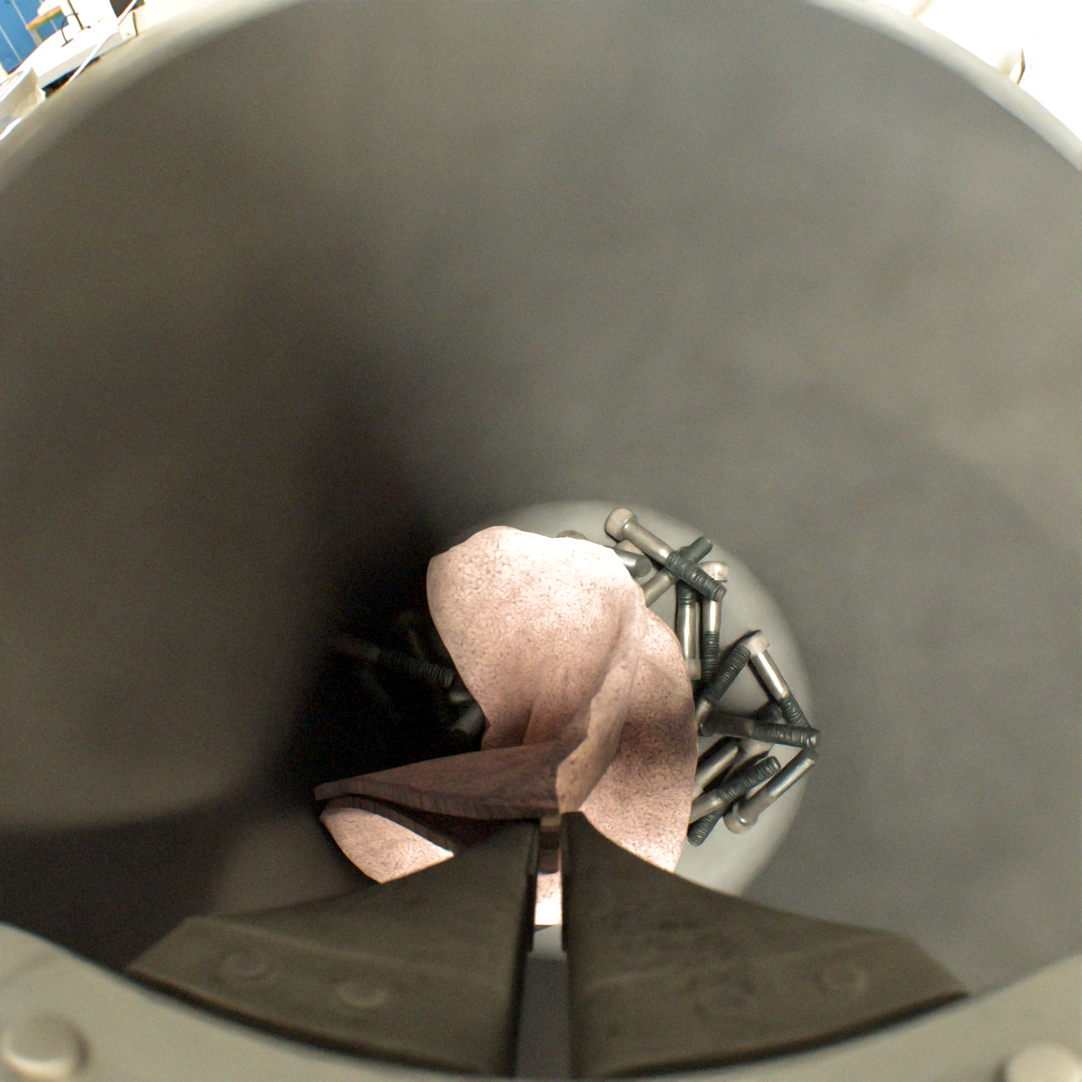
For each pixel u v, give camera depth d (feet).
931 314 0.354
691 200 0.345
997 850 0.389
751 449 0.656
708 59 0.230
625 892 0.198
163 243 0.211
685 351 0.527
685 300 0.455
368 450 0.529
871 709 0.692
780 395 0.545
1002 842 0.388
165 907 0.300
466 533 0.899
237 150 0.200
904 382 0.430
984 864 0.396
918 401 0.434
